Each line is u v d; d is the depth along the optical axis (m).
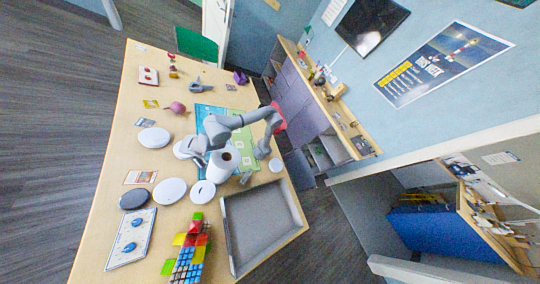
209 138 0.352
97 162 1.039
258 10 2.001
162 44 2.017
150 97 0.737
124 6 2.041
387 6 1.477
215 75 1.114
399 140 1.459
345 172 1.936
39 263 0.768
